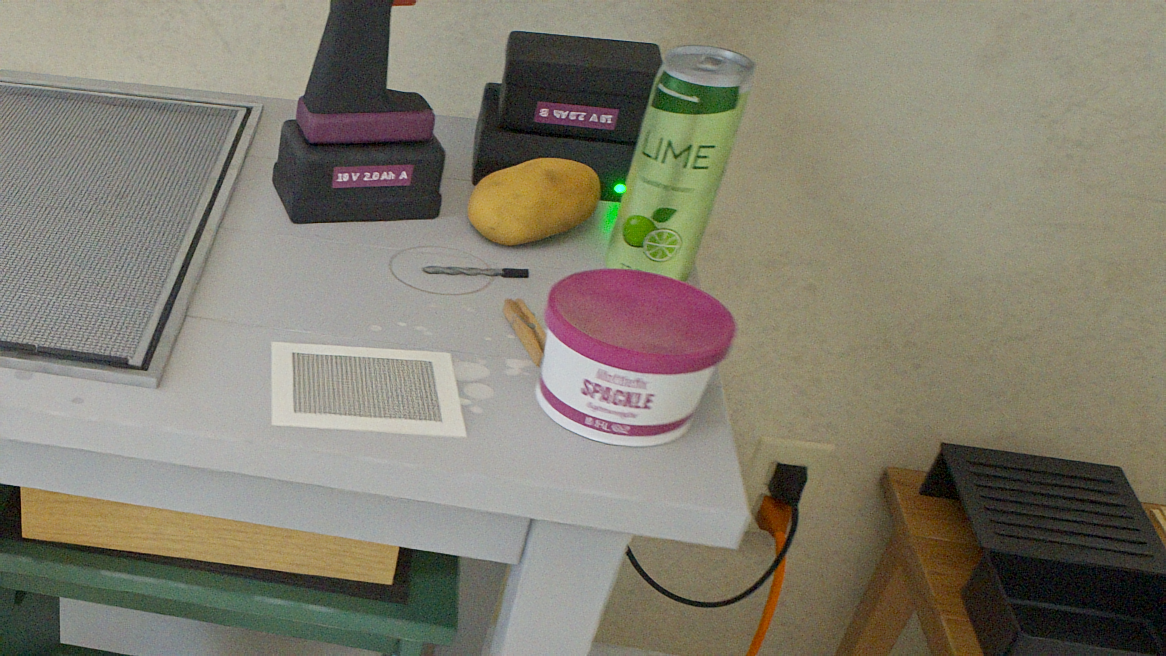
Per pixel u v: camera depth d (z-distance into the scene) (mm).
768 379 1259
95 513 1058
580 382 771
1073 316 1158
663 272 902
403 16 1132
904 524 1211
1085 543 1102
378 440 783
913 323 1194
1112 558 1091
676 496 746
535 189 946
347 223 1002
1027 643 1021
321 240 980
